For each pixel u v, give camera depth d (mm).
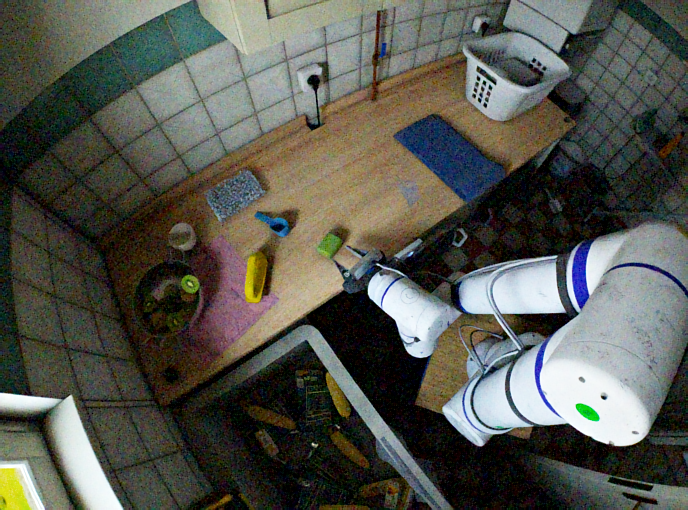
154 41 578
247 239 975
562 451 1442
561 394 255
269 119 1044
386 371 1666
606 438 222
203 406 814
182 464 680
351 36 934
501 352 798
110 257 953
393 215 1007
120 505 368
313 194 1038
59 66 447
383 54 987
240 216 1008
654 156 1234
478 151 1090
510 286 537
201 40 659
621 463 1355
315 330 906
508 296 544
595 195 1853
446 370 995
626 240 299
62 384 456
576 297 373
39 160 573
